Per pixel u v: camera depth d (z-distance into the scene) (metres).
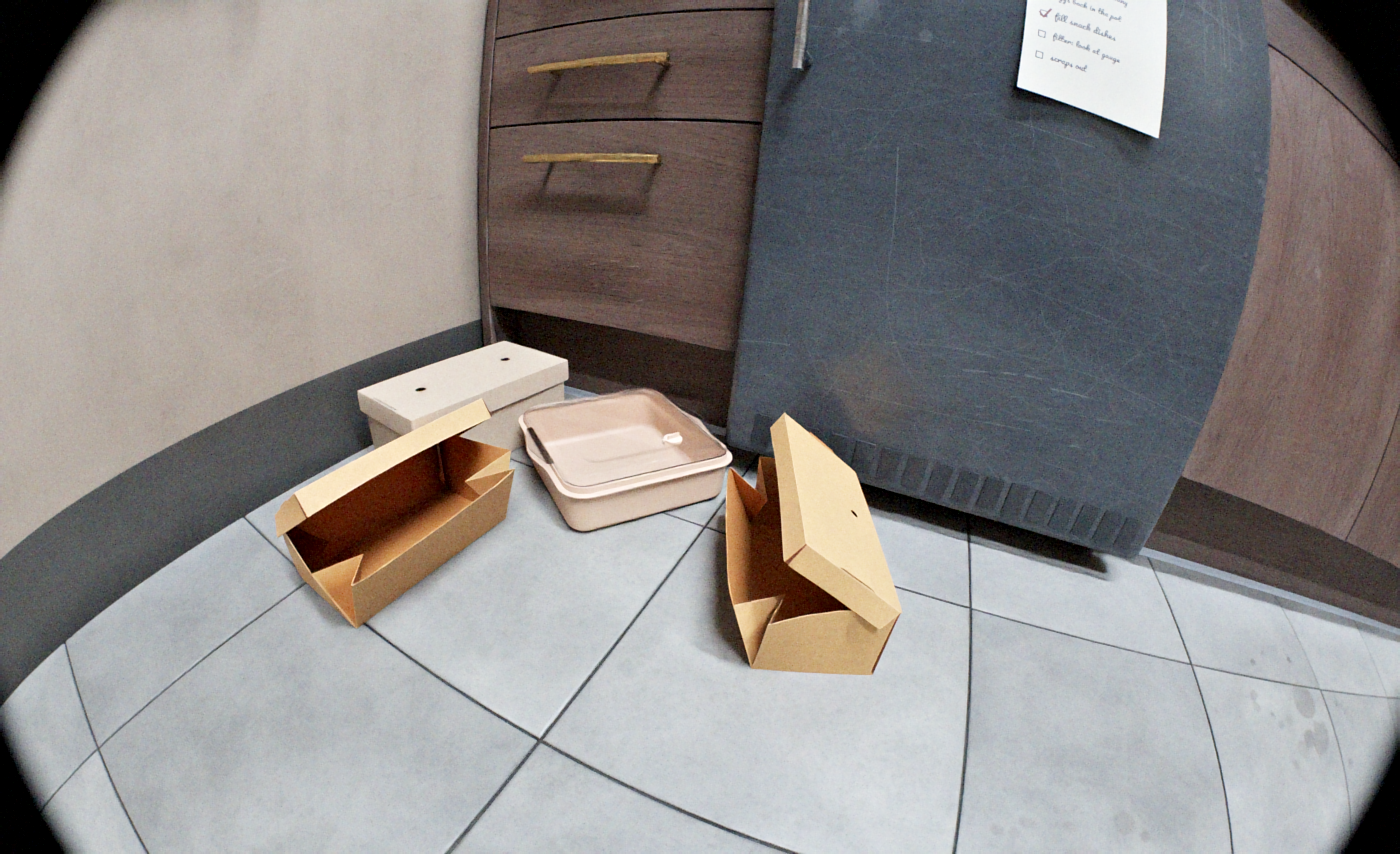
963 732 0.349
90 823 0.108
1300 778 0.206
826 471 0.476
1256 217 0.287
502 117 0.616
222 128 0.314
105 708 0.206
